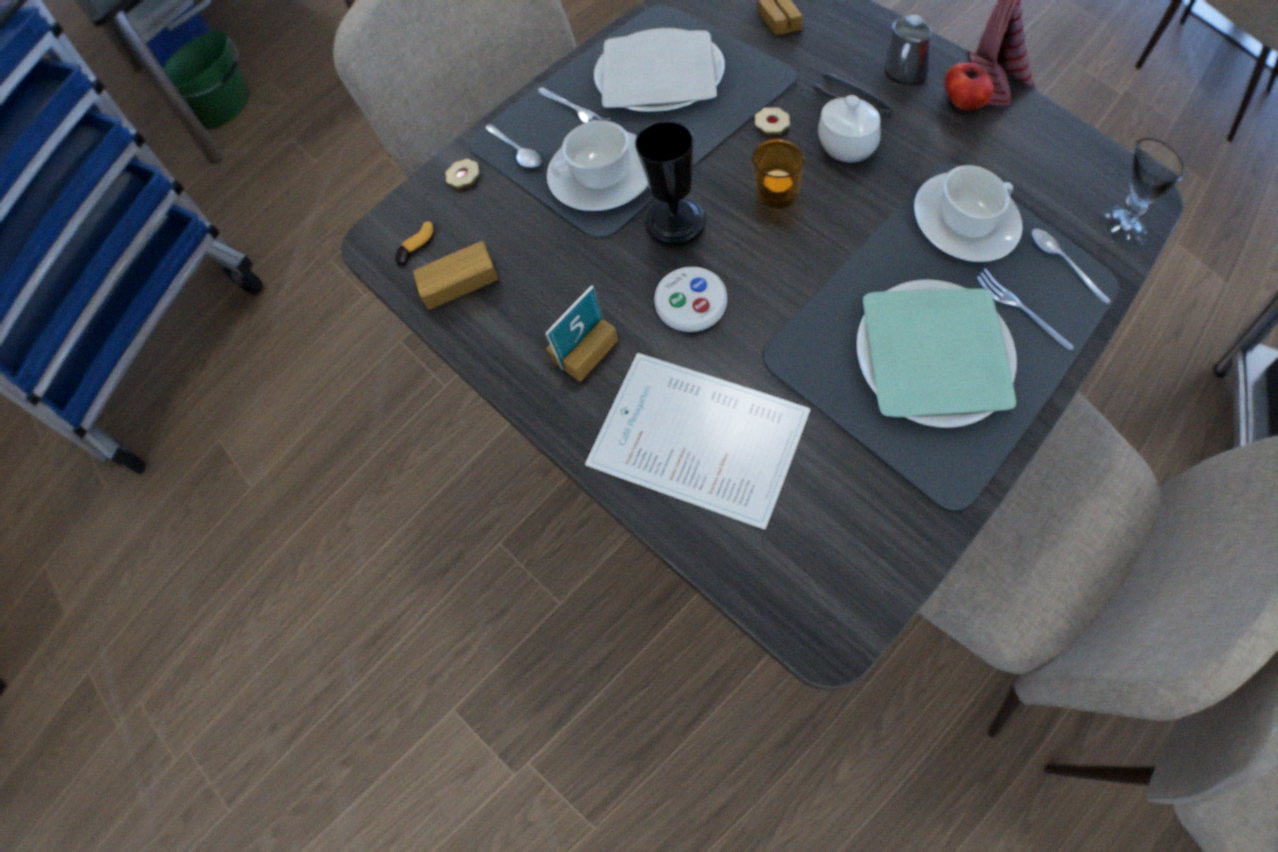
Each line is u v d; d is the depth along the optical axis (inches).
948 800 53.56
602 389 37.69
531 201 42.83
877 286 38.11
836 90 43.97
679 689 59.87
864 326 36.50
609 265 40.47
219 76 87.62
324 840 56.98
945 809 53.30
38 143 48.01
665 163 34.84
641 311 39.16
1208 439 61.96
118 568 69.27
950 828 52.59
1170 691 27.26
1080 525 42.89
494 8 54.60
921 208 39.00
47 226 52.29
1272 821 32.91
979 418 33.96
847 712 57.56
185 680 63.83
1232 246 69.73
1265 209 71.20
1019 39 40.23
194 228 68.43
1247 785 34.39
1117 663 32.84
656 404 36.95
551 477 68.19
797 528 33.98
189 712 62.51
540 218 42.26
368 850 56.45
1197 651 27.93
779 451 35.36
